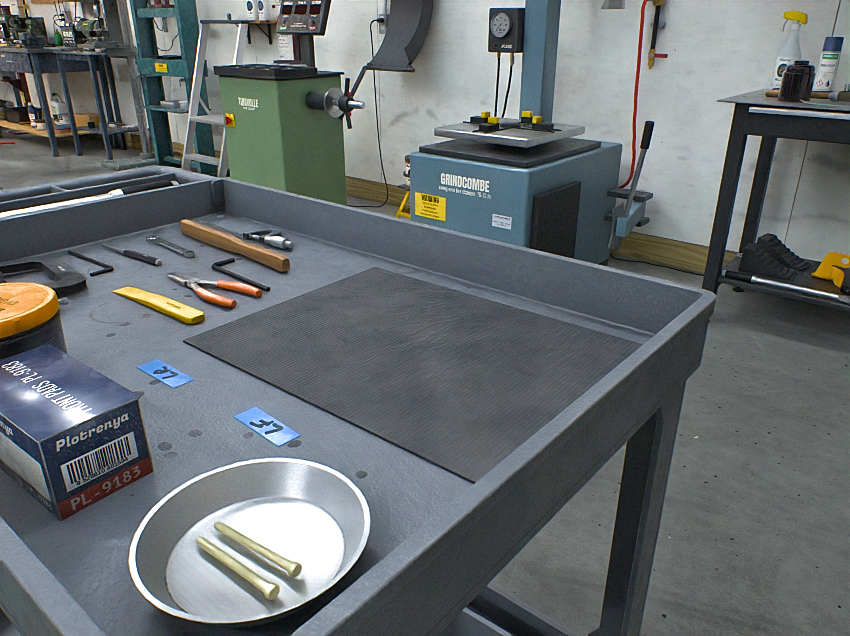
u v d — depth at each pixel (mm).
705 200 3080
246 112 3656
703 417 2038
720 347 2478
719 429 1978
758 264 2606
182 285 917
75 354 726
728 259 3099
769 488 1728
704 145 3006
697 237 3157
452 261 935
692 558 1502
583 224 2960
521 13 2997
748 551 1522
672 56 2975
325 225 1088
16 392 515
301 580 418
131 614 407
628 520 868
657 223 3262
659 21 2964
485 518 423
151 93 5218
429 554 373
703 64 2904
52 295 642
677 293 738
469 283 923
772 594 1407
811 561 1494
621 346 739
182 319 800
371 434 586
